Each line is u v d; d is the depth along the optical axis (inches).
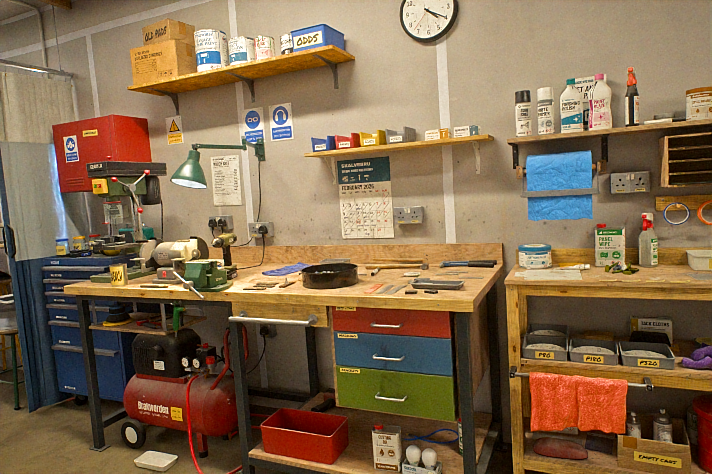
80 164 120.94
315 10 101.58
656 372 69.55
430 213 96.25
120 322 99.78
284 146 108.26
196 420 94.19
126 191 102.64
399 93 96.15
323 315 75.54
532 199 80.70
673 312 81.05
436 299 66.86
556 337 81.10
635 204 81.59
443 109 92.93
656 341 77.69
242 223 115.30
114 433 109.66
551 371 75.54
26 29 138.96
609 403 69.79
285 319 78.55
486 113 89.81
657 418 75.21
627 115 75.21
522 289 75.97
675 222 79.53
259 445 88.04
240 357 84.60
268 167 110.59
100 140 117.15
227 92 112.94
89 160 119.46
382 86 97.43
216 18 111.94
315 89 103.59
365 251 102.09
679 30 76.49
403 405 71.88
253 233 112.05
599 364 72.94
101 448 102.81
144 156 122.79
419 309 68.03
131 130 119.39
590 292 72.02
